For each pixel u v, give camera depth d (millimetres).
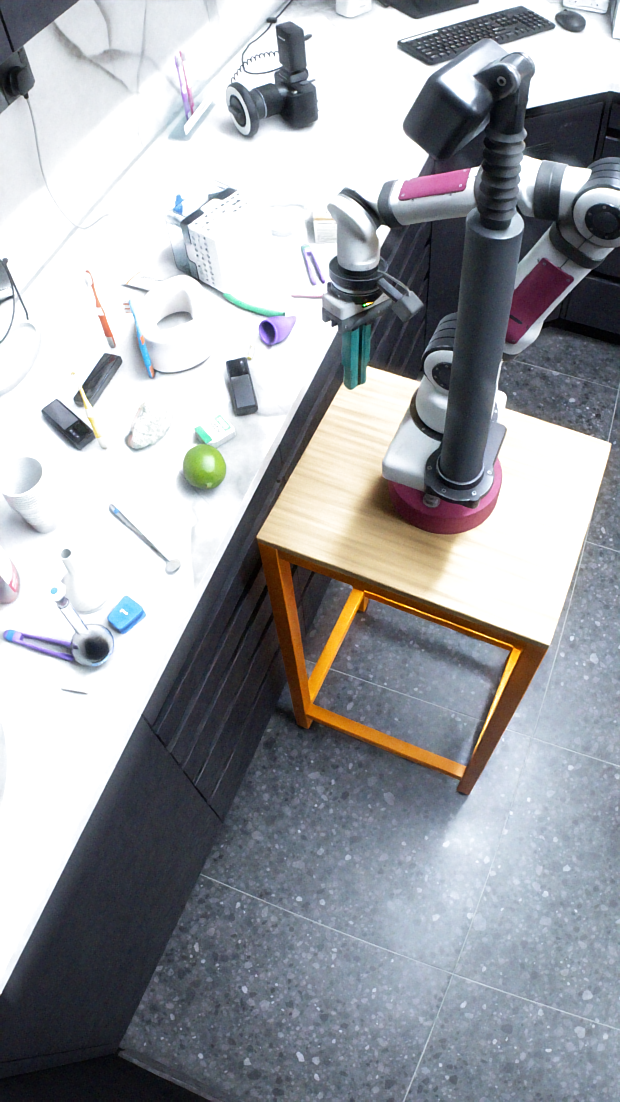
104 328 1337
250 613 1476
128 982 1467
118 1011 1464
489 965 1647
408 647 2063
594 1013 1559
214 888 1808
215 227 1321
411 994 1637
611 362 2475
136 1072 1460
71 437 1264
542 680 1975
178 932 1762
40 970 1040
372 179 1561
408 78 1772
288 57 1568
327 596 2163
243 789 1923
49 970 1071
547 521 1166
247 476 1210
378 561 1164
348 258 880
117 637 1098
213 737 1548
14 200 1379
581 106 1782
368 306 937
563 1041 1539
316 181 1574
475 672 2008
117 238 1544
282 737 1979
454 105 550
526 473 1213
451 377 847
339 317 926
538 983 1611
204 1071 1595
